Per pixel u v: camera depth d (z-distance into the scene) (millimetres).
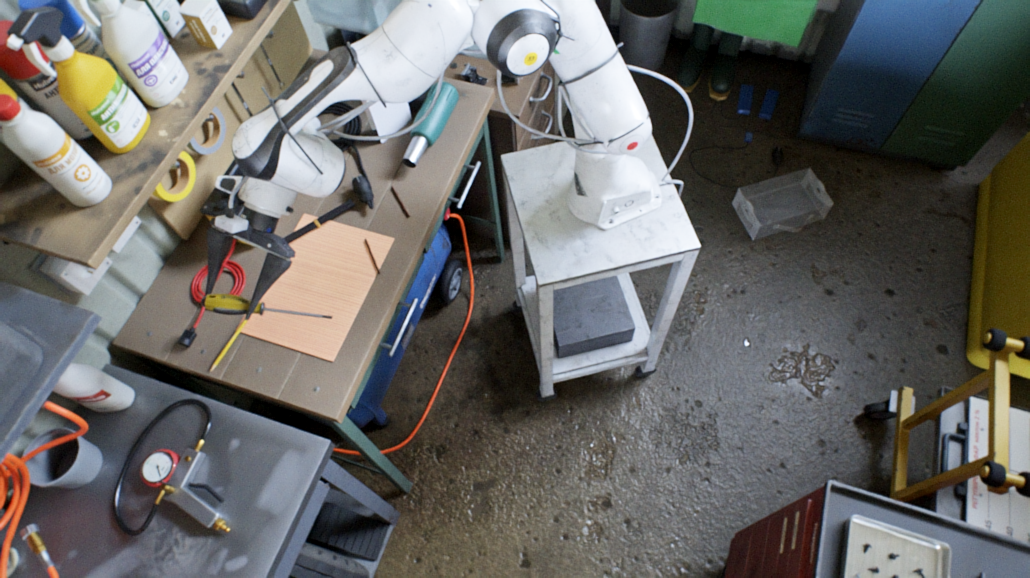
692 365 2261
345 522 1975
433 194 1561
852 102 2418
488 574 1979
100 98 1024
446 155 1615
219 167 1567
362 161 1617
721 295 2380
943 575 1154
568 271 1469
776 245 2467
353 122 1671
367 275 1461
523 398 2232
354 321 1413
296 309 1429
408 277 1486
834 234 2479
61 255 1021
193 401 1355
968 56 2123
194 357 1390
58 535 1251
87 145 1122
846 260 2425
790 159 2651
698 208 2560
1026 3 1928
